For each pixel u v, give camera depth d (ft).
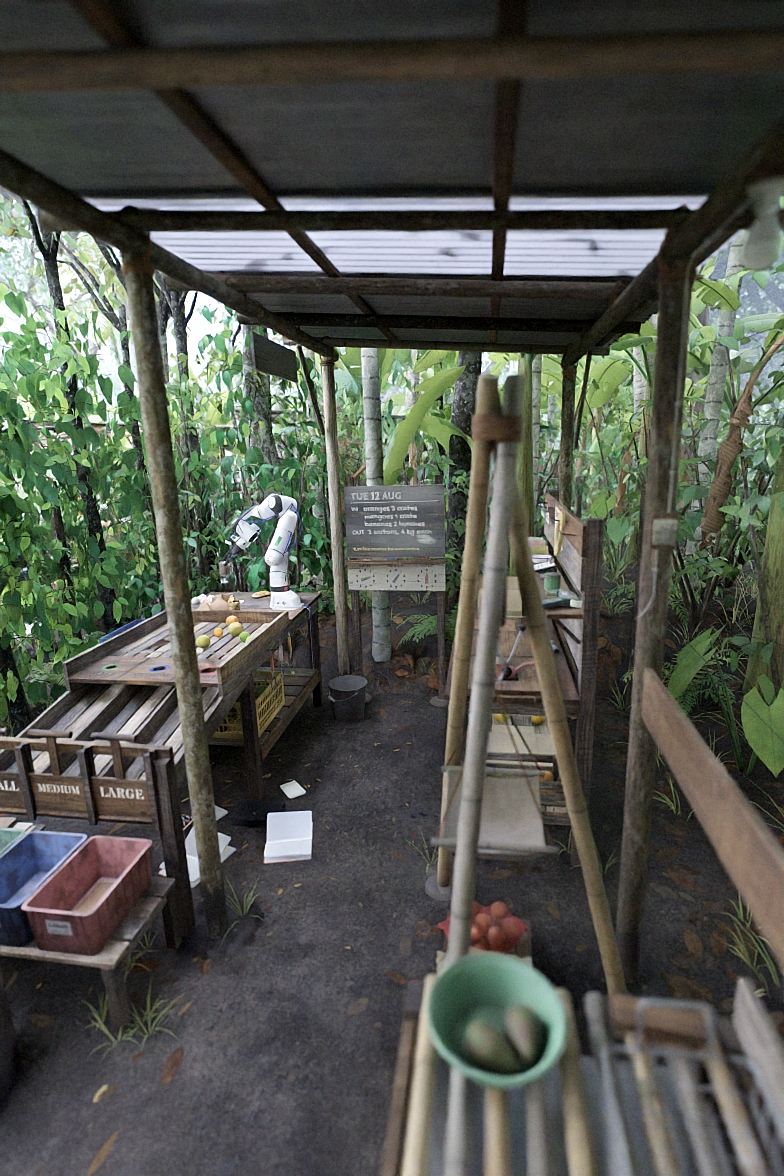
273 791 10.572
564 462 12.059
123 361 17.134
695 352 15.702
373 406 13.945
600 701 13.767
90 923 5.979
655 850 8.734
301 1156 5.098
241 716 9.974
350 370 15.918
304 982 6.762
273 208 5.427
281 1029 6.222
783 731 8.876
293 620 11.725
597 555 7.382
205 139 4.193
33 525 12.676
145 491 16.896
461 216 5.064
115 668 9.491
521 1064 3.187
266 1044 6.070
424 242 6.472
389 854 8.838
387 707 13.811
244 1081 5.721
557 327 9.399
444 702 13.829
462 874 4.796
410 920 7.596
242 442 17.626
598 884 5.856
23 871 7.120
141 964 6.804
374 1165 5.017
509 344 11.810
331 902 7.941
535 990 3.434
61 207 4.593
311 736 12.551
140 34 3.239
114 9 3.031
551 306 9.077
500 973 3.561
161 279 20.836
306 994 6.613
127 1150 5.185
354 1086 5.643
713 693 12.248
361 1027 6.215
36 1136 5.315
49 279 13.982
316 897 8.038
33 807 7.317
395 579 13.307
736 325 17.060
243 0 3.014
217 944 7.300
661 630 5.634
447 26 3.121
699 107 3.681
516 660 9.037
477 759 4.801
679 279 4.902
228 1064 5.885
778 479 10.868
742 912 7.547
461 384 18.655
